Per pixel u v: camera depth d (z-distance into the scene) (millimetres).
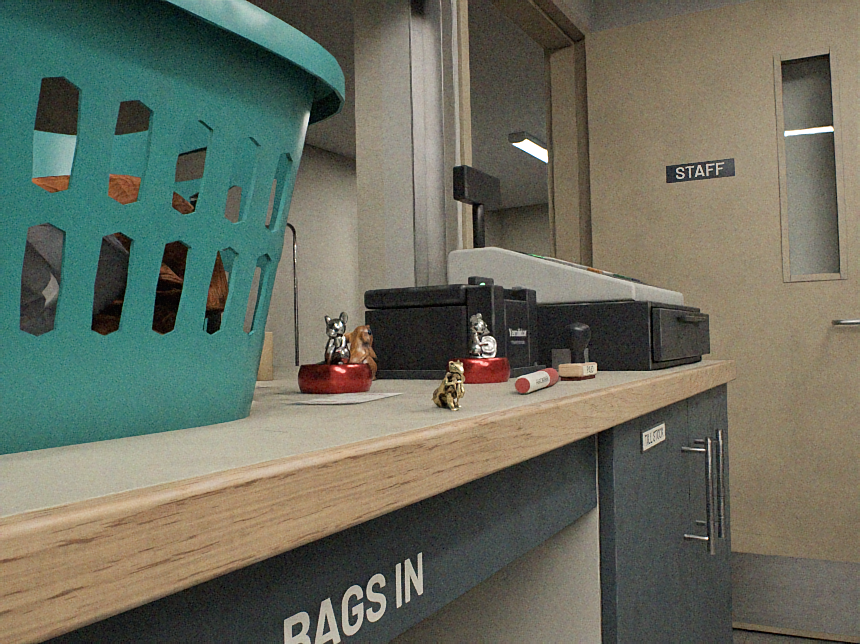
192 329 451
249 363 511
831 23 2253
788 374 2299
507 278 1221
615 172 2552
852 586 2206
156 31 398
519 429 522
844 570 2217
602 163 2573
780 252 2314
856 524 2206
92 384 396
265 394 763
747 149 2361
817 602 2249
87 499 250
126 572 242
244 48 455
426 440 412
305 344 5280
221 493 280
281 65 489
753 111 2354
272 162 496
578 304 1138
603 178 2571
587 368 891
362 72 1663
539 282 1192
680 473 1052
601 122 2576
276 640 355
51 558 220
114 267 416
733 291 2375
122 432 417
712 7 2560
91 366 394
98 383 399
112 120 383
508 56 3795
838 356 2236
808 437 2270
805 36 2286
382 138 1632
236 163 618
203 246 450
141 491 258
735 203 2375
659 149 2486
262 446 371
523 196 7560
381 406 589
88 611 229
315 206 5429
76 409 389
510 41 3602
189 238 439
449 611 872
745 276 2359
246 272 488
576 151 2656
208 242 453
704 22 2424
